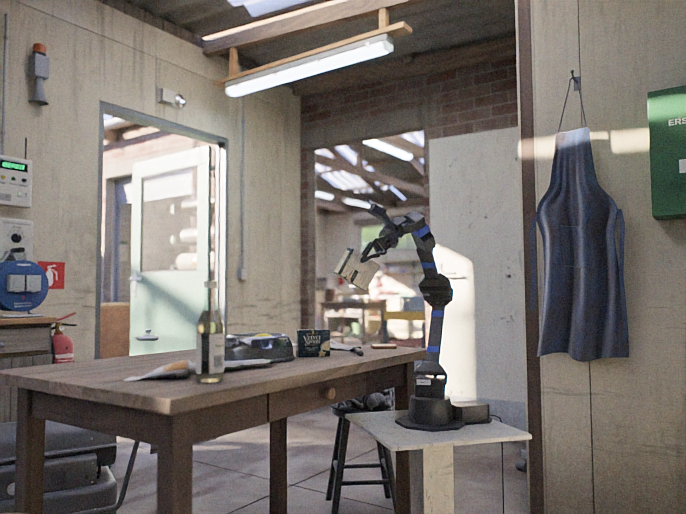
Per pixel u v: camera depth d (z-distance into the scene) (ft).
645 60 7.278
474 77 13.245
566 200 7.620
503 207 12.008
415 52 13.893
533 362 7.911
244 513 8.029
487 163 12.231
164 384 4.324
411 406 5.744
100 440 6.924
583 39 7.724
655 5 7.241
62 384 4.458
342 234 41.218
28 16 9.977
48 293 10.073
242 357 5.569
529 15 8.167
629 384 7.213
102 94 11.098
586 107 7.661
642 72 7.291
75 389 4.351
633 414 7.172
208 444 11.712
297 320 15.759
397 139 22.212
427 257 5.793
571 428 7.585
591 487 7.413
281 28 11.884
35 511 5.105
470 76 13.301
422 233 5.517
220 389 4.090
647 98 6.805
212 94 13.478
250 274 14.298
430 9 11.352
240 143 14.187
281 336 5.773
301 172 16.125
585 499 7.448
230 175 13.859
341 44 10.886
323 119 15.758
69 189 10.468
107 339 17.859
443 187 12.721
